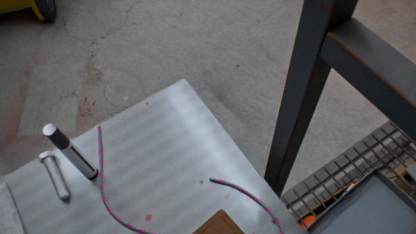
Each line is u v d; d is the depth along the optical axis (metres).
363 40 0.218
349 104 1.509
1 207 0.419
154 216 0.408
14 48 1.823
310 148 1.412
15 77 1.717
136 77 1.666
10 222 0.408
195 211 0.407
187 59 1.705
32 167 0.452
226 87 1.600
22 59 1.778
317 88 0.292
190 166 0.438
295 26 1.773
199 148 0.450
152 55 1.733
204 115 0.476
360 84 0.221
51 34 1.860
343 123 1.462
